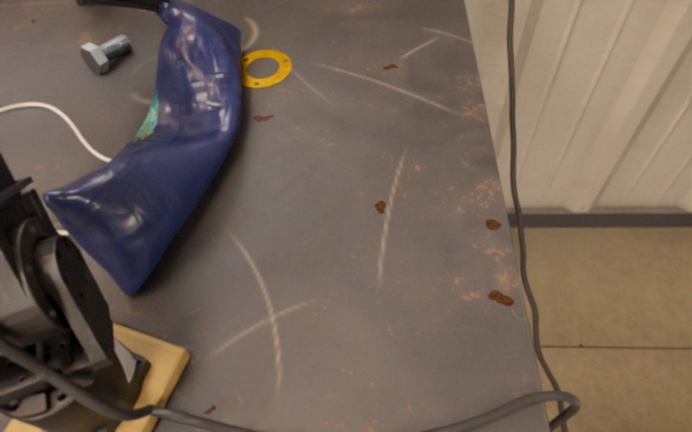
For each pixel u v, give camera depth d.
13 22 0.608
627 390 1.104
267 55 0.531
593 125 1.081
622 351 1.156
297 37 0.549
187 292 0.365
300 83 0.501
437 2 0.572
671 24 0.859
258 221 0.400
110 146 0.464
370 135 0.450
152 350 0.324
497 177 0.410
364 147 0.441
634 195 1.277
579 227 1.367
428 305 0.346
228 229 0.397
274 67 0.519
